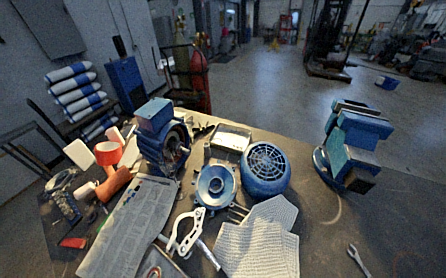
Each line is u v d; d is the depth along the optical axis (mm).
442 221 242
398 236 240
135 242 288
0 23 1086
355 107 314
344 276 215
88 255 270
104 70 2154
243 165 376
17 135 1068
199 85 1494
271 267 234
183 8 4658
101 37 1991
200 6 3923
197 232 266
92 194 358
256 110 2347
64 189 411
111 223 322
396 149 1424
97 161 427
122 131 659
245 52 6455
